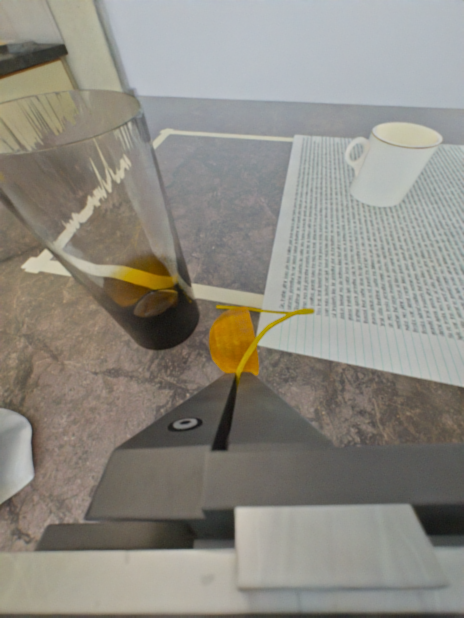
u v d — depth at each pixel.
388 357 0.193
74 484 0.149
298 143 0.443
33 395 0.182
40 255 0.276
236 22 0.503
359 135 0.460
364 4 0.448
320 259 0.261
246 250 0.274
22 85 0.834
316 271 0.251
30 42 0.859
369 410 0.171
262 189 0.351
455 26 0.445
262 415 0.054
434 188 0.341
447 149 0.414
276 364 0.192
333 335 0.206
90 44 0.923
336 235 0.285
